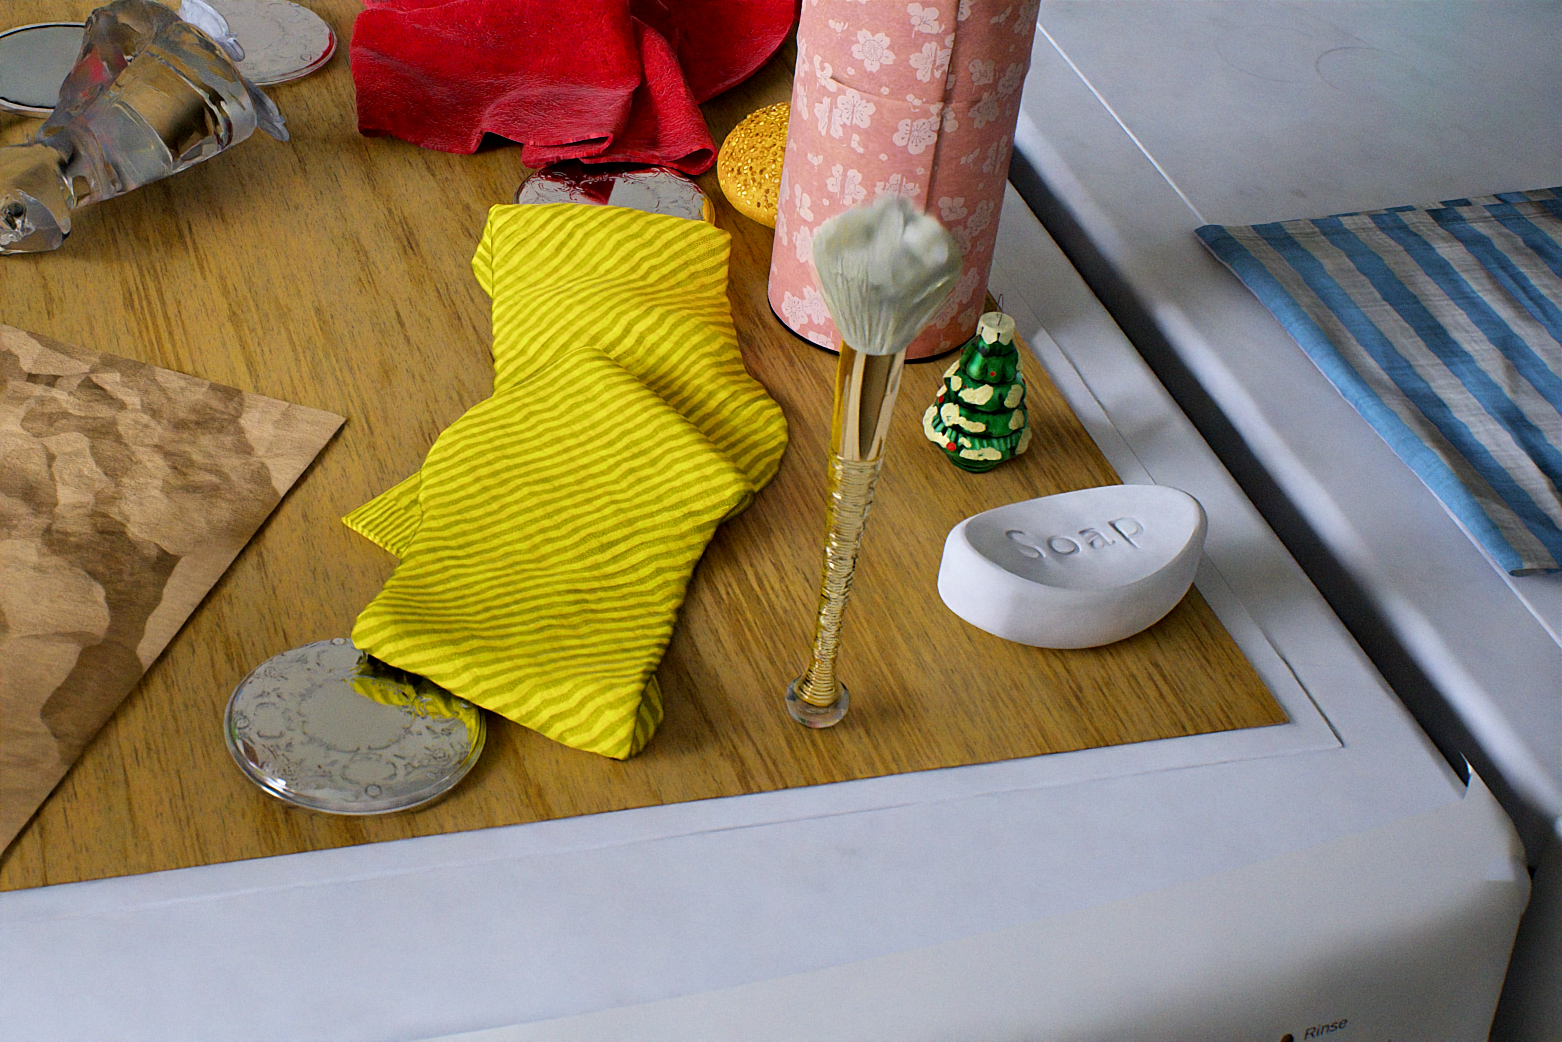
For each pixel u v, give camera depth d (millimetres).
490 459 960
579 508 938
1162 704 887
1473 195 1175
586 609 898
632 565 920
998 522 914
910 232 764
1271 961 806
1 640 883
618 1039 765
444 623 875
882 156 986
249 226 1094
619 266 1055
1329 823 850
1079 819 846
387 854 818
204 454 969
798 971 791
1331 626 928
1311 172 1184
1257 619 928
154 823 822
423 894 807
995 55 967
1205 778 863
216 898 802
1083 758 866
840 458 807
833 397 1017
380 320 1044
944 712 879
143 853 811
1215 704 888
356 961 785
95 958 781
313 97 1180
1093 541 914
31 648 881
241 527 935
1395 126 1221
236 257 1075
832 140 995
